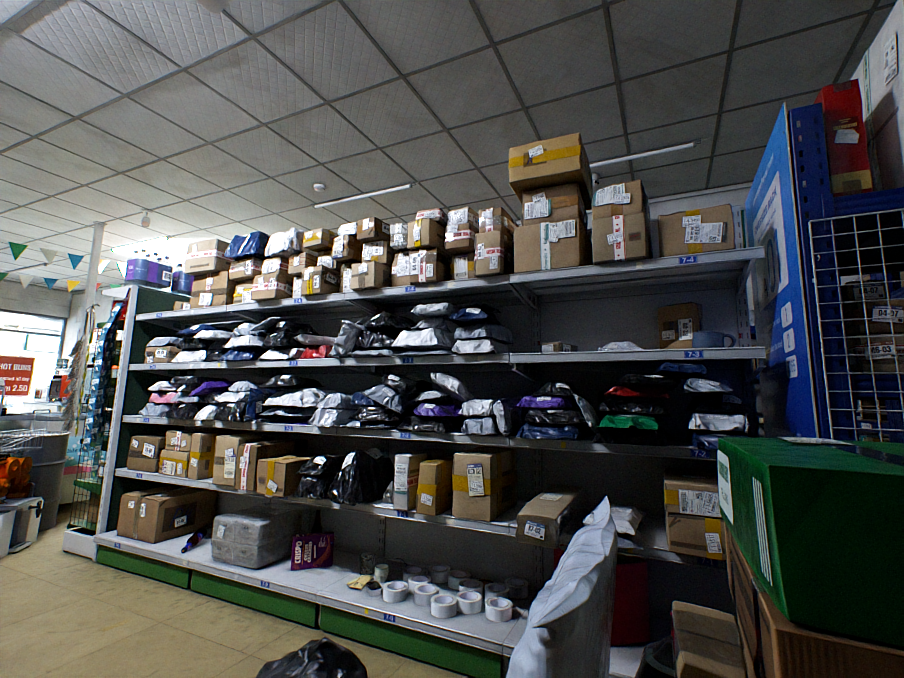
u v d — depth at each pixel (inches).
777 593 17.14
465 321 79.74
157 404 117.20
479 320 78.33
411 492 79.15
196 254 114.03
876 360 49.74
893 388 47.98
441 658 70.23
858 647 15.25
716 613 20.36
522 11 91.33
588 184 80.18
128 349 121.67
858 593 15.65
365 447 105.29
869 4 89.14
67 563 111.69
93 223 208.83
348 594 80.68
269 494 88.32
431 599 74.94
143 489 123.84
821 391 50.43
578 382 86.11
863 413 119.39
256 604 87.83
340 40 99.56
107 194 179.17
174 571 99.17
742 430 57.91
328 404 90.36
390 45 100.62
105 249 248.16
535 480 86.74
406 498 78.40
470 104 120.07
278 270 102.28
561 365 88.00
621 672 59.23
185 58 106.05
